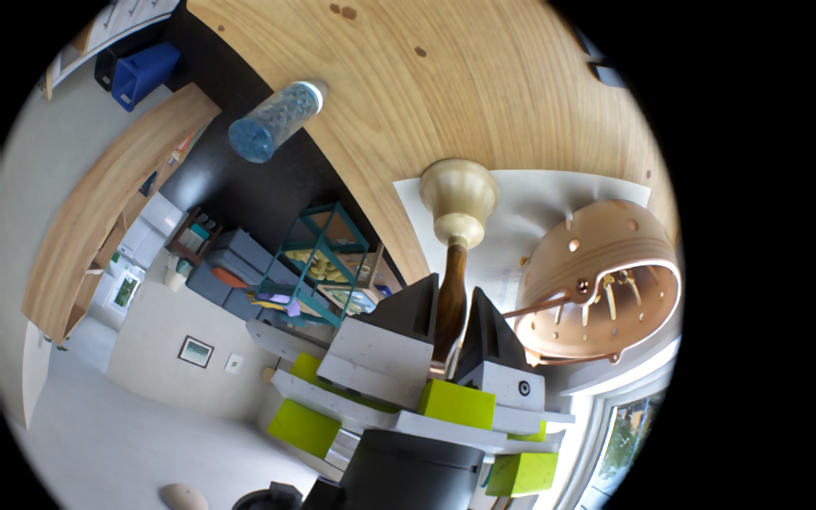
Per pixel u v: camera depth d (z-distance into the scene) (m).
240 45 0.103
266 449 2.433
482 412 0.056
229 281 2.299
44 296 0.346
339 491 0.057
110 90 0.447
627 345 0.074
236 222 2.210
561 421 0.055
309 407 0.089
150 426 1.445
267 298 1.251
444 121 0.127
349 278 1.411
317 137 0.188
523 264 0.205
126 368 1.795
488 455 0.057
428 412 0.060
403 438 0.060
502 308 0.319
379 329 0.096
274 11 0.071
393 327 0.098
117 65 0.300
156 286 2.183
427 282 0.129
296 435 0.083
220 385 2.853
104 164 0.531
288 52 0.109
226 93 0.833
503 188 0.150
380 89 0.124
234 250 2.138
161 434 1.451
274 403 3.295
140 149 0.661
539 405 0.059
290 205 1.639
